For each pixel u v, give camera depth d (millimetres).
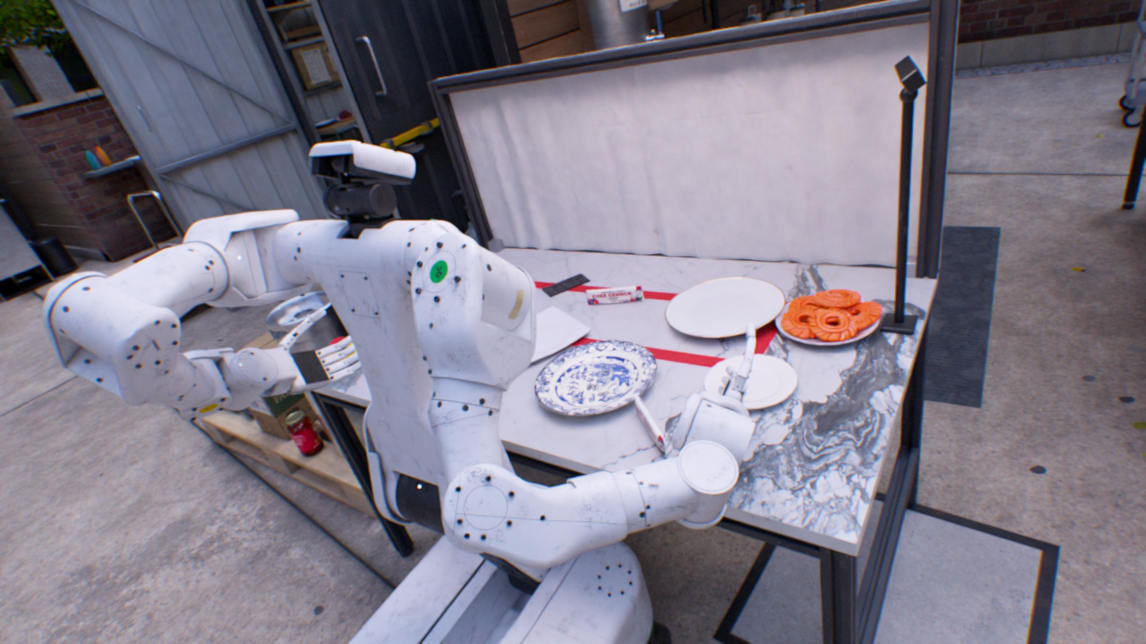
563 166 1791
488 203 2032
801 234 1491
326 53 4934
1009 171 3382
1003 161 3516
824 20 1187
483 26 2992
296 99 4328
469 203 2017
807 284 1434
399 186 2569
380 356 932
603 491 724
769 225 1526
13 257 5867
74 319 742
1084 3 4760
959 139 3969
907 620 1410
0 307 5731
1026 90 4524
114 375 810
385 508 1078
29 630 2014
